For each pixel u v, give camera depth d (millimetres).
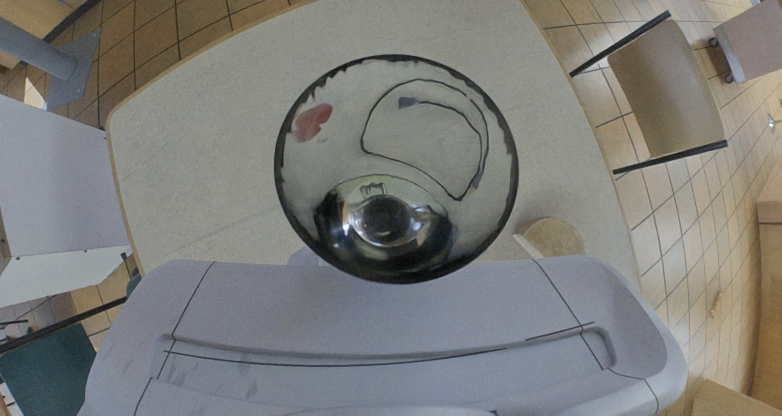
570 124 375
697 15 1524
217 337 66
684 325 1278
